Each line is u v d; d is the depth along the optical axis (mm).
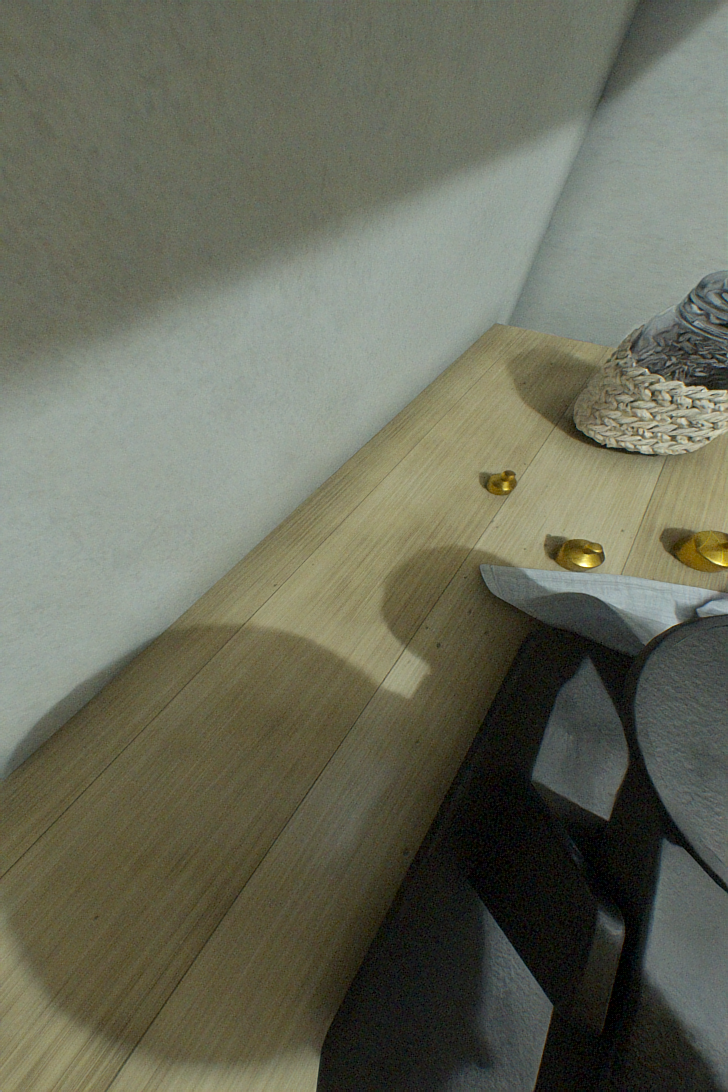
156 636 226
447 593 241
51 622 150
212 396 149
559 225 384
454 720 198
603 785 163
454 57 148
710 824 84
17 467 105
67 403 106
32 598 136
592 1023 82
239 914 157
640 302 413
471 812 158
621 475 299
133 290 103
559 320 471
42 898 161
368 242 171
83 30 70
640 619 180
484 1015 126
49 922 156
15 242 79
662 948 88
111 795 181
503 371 387
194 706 204
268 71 98
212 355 137
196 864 166
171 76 83
